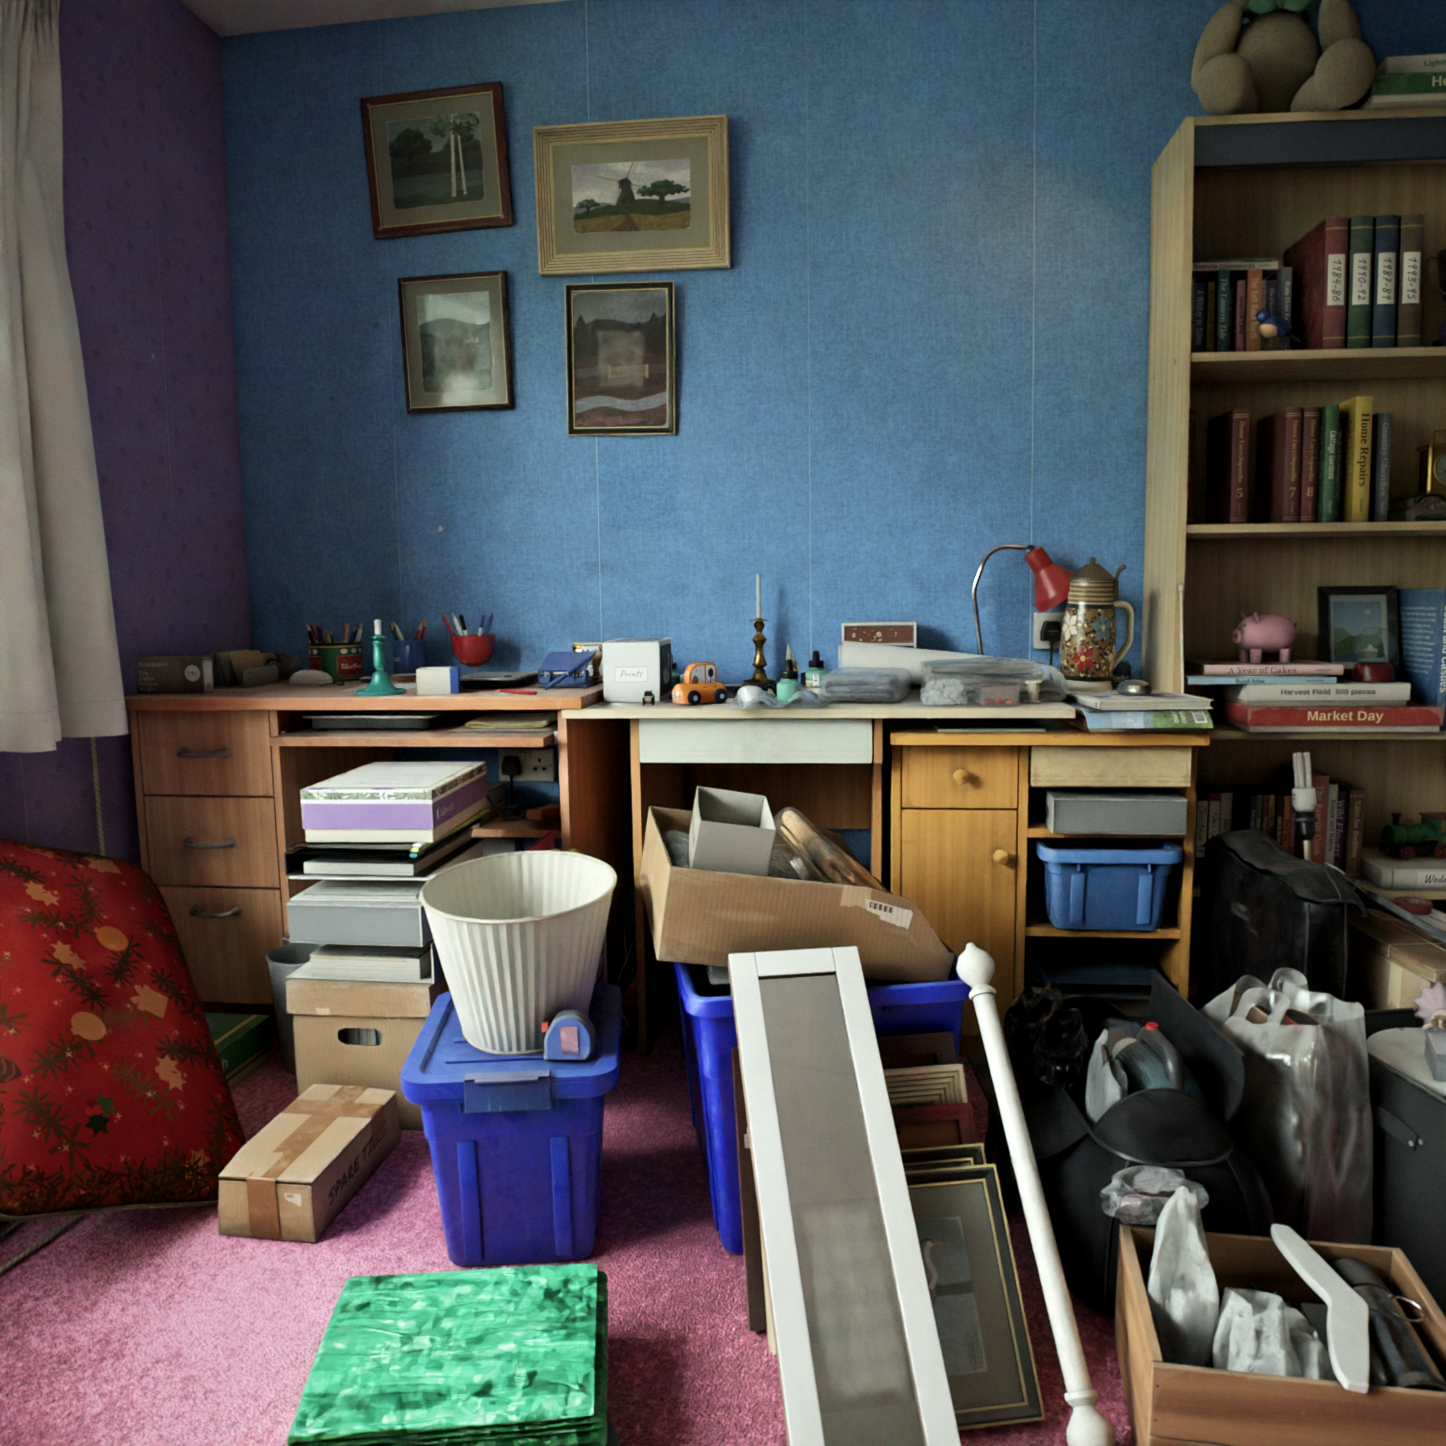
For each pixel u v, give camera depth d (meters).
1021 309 2.499
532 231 2.618
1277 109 2.204
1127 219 2.446
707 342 2.597
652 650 2.204
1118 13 2.396
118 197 2.296
